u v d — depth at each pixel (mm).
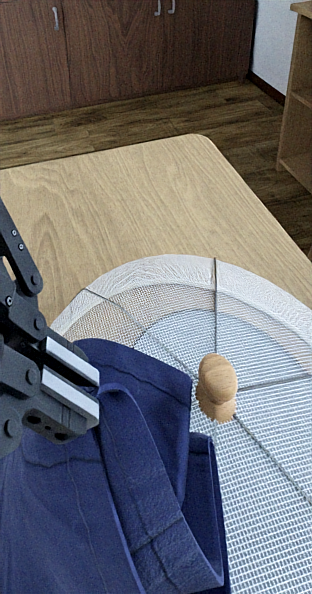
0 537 234
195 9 1898
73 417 167
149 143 680
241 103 1964
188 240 496
